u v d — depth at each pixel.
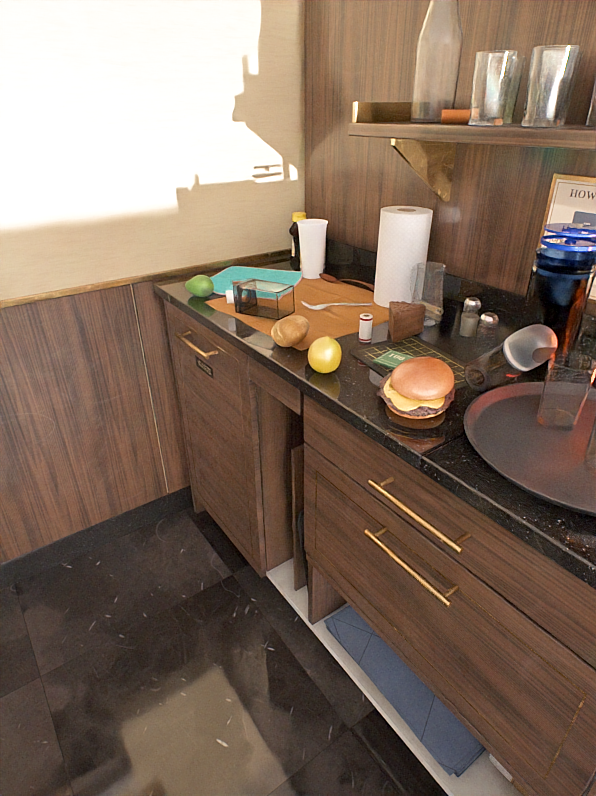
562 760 0.732
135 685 1.366
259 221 1.666
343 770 1.187
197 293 1.364
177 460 1.848
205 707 1.315
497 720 0.826
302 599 1.471
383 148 1.344
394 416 0.850
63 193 1.303
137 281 1.492
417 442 0.784
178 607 1.579
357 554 1.036
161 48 1.300
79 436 1.586
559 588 0.645
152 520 1.890
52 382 1.468
